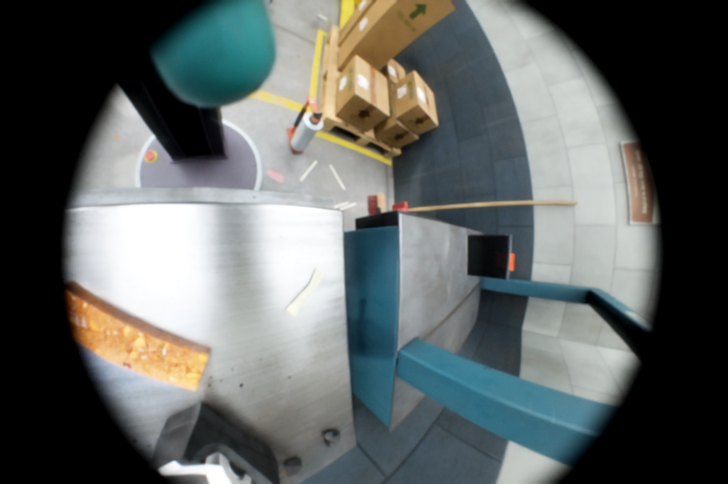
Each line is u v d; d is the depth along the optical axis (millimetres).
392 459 260
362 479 213
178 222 92
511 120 651
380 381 351
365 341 389
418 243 323
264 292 145
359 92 709
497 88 646
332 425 204
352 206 1198
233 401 116
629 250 280
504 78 588
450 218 1101
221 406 107
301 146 801
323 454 191
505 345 642
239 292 130
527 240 711
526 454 172
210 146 383
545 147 547
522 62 463
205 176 442
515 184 726
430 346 301
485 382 182
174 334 89
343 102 788
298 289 169
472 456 224
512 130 664
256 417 130
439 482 184
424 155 1198
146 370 62
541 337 611
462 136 926
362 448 295
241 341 129
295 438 160
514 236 770
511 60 506
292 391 163
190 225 99
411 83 779
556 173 534
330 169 1052
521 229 733
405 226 290
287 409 156
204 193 152
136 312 68
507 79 577
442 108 988
